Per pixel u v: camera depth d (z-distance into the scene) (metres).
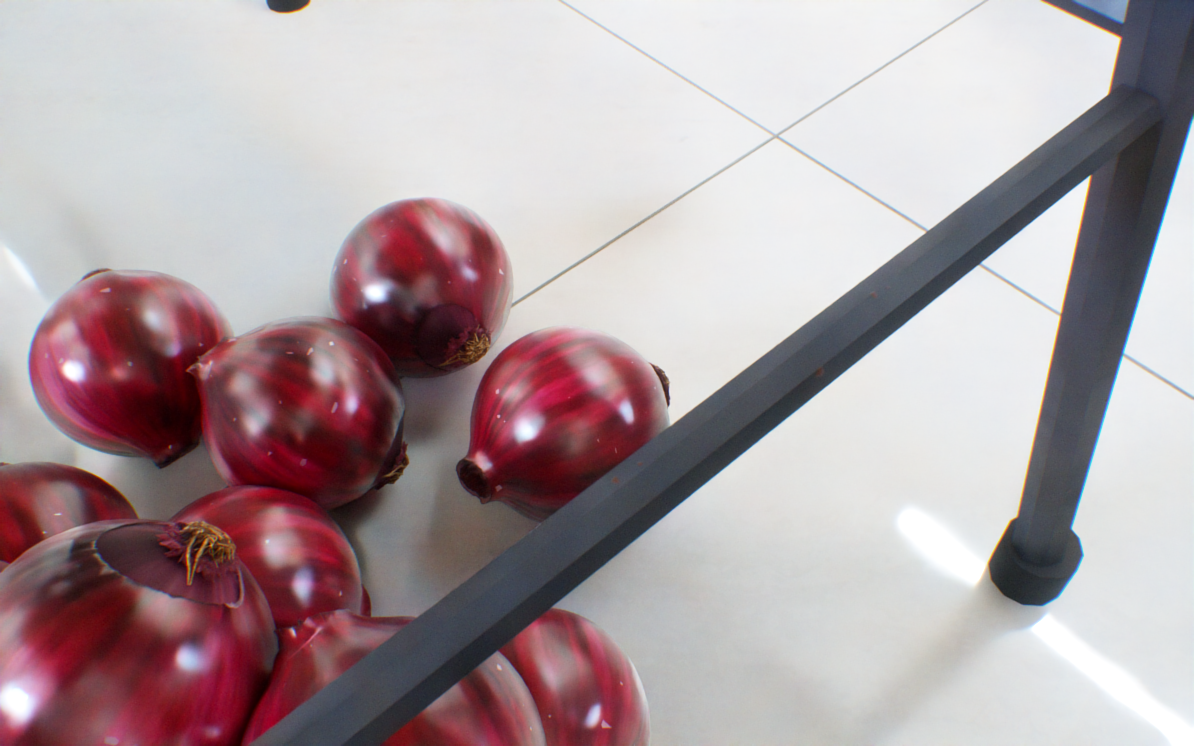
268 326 0.396
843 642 0.387
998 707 0.370
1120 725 0.365
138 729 0.239
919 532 0.414
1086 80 0.588
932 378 0.462
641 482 0.166
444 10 0.650
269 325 0.396
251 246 0.525
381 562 0.413
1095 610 0.392
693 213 0.531
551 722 0.298
